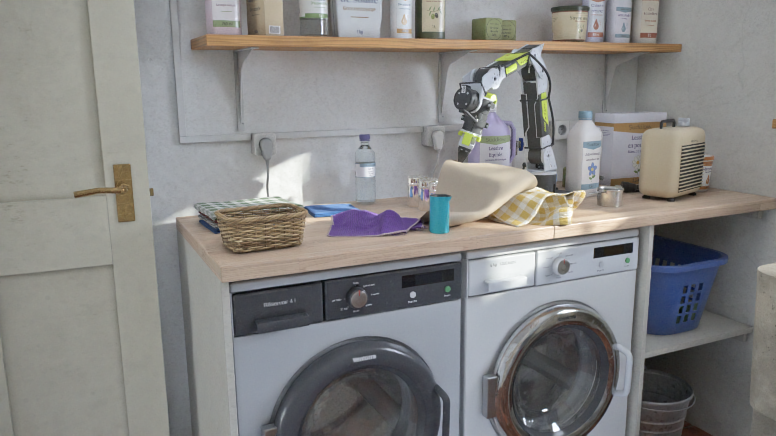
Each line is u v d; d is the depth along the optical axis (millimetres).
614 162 2417
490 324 1820
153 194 1791
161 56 1881
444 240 1641
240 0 1945
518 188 1801
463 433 1854
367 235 1678
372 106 2183
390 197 2271
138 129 1734
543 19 2408
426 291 1707
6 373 1728
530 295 1862
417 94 2245
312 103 2094
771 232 2201
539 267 1853
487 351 1832
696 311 2233
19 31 1601
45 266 1706
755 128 2216
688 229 2496
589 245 1918
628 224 1896
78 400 1812
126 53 1690
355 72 2137
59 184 1696
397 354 1656
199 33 1913
